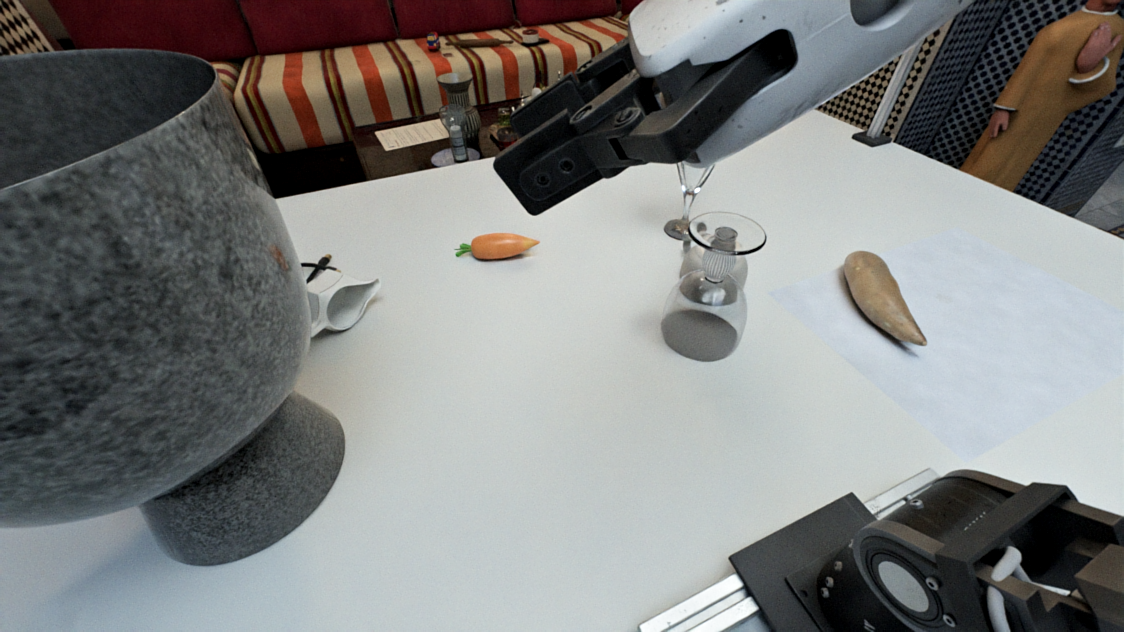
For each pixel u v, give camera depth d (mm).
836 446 479
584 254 739
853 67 144
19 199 171
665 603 376
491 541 415
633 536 416
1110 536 213
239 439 311
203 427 274
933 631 235
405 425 507
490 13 2706
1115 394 520
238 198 263
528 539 416
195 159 231
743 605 349
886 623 281
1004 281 670
